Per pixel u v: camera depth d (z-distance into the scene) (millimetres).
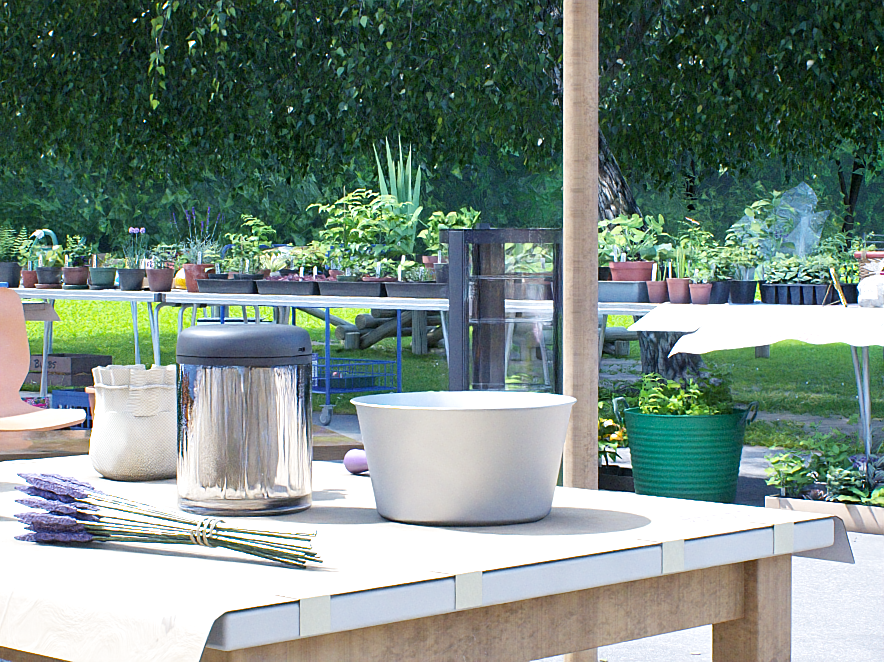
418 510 1609
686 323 7568
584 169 2507
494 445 1592
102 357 13940
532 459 1611
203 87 13750
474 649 1442
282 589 1320
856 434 7250
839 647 5009
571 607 1510
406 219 9250
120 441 1908
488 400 1739
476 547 1499
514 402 1730
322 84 14050
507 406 1731
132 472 1907
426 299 8570
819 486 8276
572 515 1672
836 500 7111
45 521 1507
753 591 1644
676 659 4870
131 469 1906
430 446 1593
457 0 15944
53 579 1361
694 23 11417
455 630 1429
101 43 14756
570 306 2519
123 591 1314
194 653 1235
